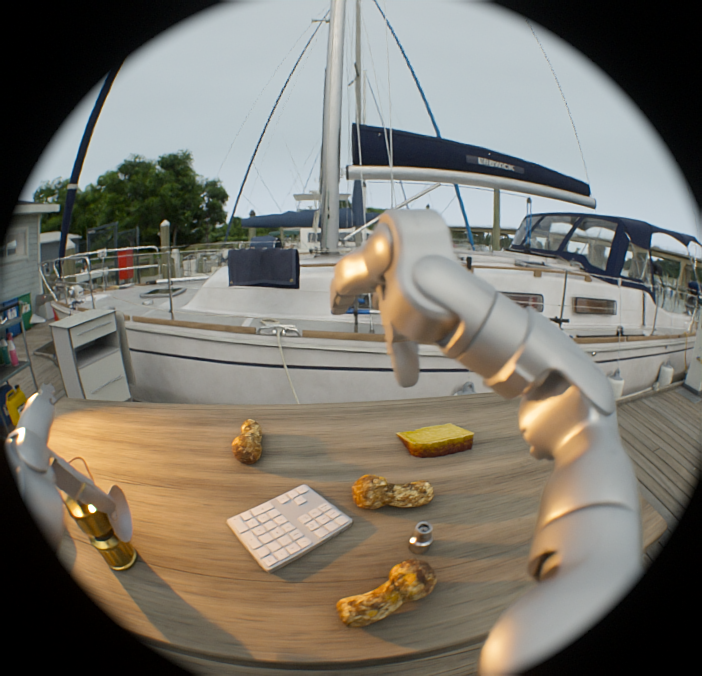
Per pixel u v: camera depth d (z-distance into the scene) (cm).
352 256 30.4
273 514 43.7
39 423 19.0
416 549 37.6
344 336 228.2
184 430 64.4
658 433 179.1
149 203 2900.4
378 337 227.4
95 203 4146.5
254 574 33.3
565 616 6.6
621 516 9.8
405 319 22.2
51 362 305.0
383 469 56.4
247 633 24.3
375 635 25.6
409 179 369.6
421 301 20.5
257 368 239.7
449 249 22.5
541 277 290.4
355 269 30.2
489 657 6.9
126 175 2771.2
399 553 38.1
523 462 55.5
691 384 234.6
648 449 164.1
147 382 273.2
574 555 9.6
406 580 29.3
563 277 296.4
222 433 64.9
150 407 72.1
